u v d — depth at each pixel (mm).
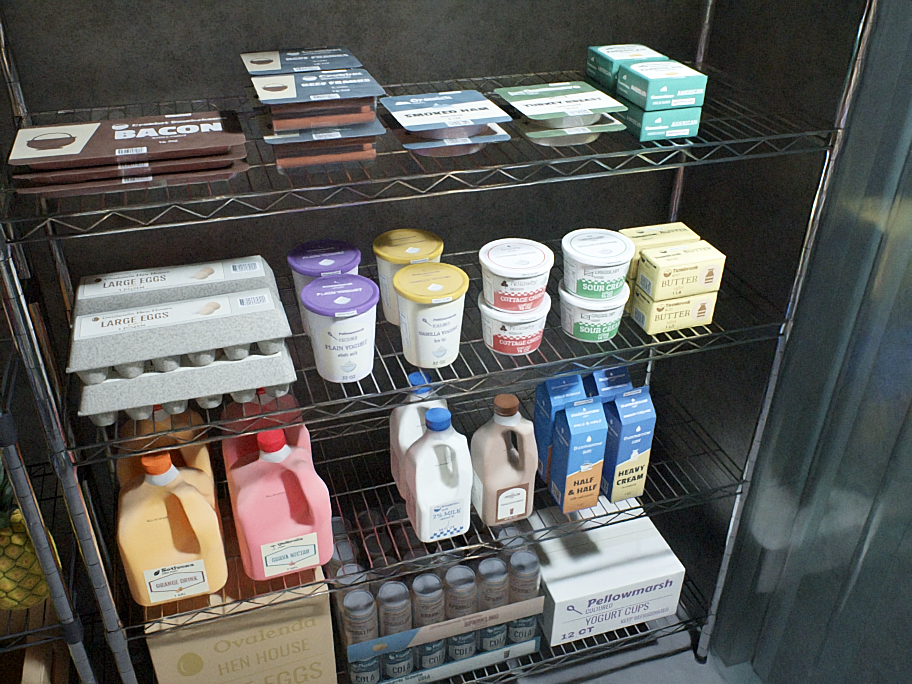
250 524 1369
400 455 1553
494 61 1556
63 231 1471
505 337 1345
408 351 1331
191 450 1469
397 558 1725
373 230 1657
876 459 1470
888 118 1270
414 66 1515
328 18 1427
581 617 1777
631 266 1437
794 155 1474
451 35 1507
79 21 1314
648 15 1604
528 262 1305
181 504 1326
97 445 1168
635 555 1834
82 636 1341
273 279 1333
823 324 1468
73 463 1173
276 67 1167
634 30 1611
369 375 1833
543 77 1603
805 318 1510
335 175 1574
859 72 1243
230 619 1455
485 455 1480
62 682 1666
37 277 1499
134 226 1028
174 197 1501
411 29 1479
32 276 1424
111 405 1173
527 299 1312
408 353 1333
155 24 1349
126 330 1150
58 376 1527
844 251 1393
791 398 1583
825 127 1393
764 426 1595
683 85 1193
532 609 1703
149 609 1462
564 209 1770
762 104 1533
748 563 1806
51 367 1511
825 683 1703
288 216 1587
